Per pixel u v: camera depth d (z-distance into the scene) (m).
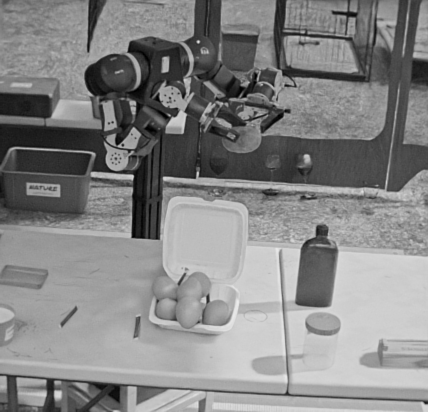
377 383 2.333
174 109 2.664
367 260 2.870
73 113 4.608
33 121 4.538
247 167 5.046
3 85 4.579
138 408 3.155
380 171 5.038
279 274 2.776
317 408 3.467
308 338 2.489
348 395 2.340
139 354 2.380
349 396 2.342
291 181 5.066
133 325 2.492
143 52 2.787
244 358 2.394
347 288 2.721
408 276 2.800
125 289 2.644
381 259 2.880
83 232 4.524
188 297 2.438
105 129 2.714
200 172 5.055
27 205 4.674
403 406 3.500
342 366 2.387
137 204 3.003
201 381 2.328
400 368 2.391
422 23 7.419
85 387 3.234
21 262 2.732
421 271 2.830
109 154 2.704
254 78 2.896
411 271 2.827
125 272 2.723
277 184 5.123
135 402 3.059
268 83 2.795
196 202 2.596
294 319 2.565
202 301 2.599
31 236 2.869
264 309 2.599
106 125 2.713
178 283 2.590
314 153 5.011
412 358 2.387
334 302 2.651
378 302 2.664
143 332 2.467
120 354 2.375
